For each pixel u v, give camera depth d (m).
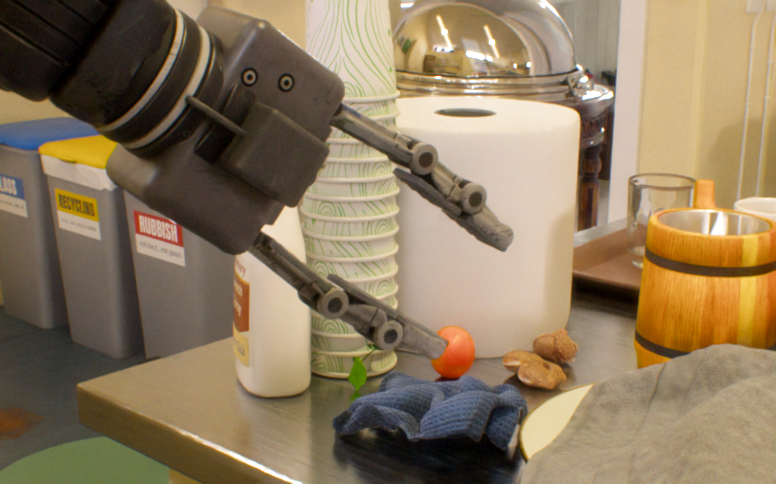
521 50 2.722
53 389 3.380
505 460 0.855
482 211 0.642
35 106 4.068
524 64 2.726
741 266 0.957
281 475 0.829
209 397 0.960
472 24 2.725
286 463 0.847
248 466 0.849
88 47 0.501
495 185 1.010
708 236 0.954
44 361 3.590
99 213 3.477
